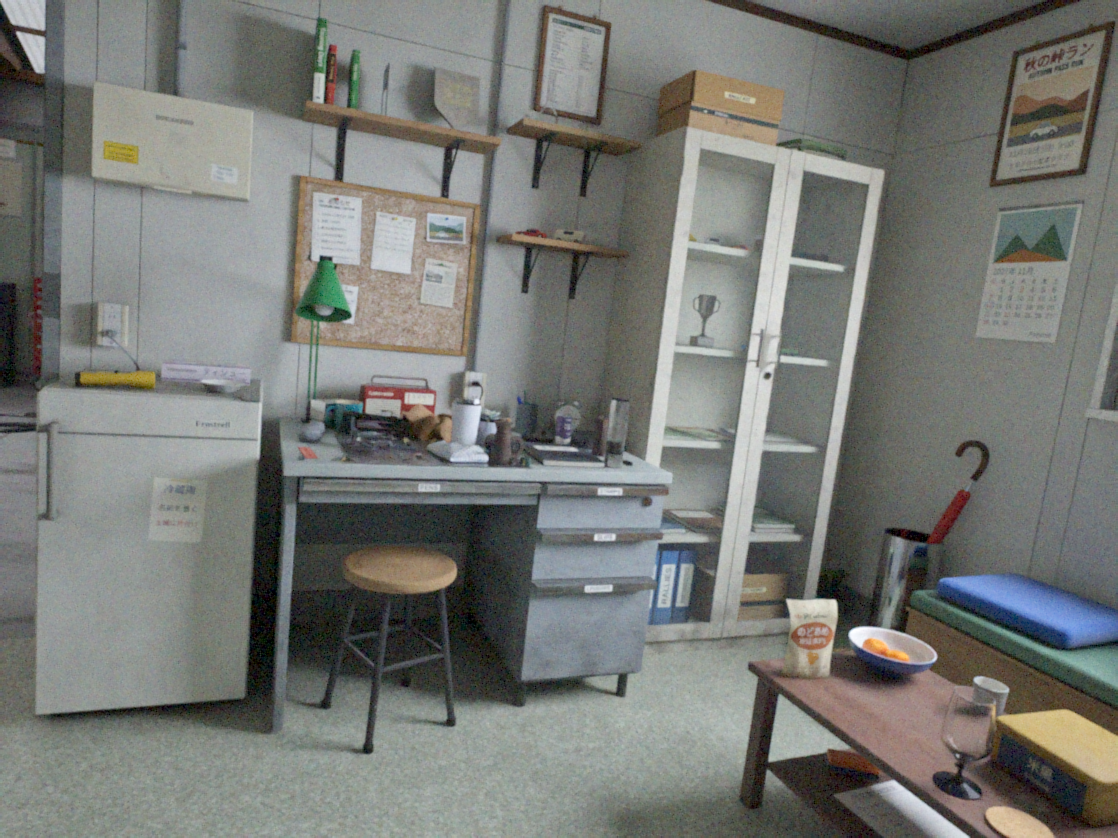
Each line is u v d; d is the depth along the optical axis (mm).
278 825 1606
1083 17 2413
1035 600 2148
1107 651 1977
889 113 3083
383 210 2434
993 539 2617
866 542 3157
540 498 2056
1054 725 1470
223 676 1972
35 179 6678
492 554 2427
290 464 1796
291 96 2296
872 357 3176
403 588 1872
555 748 2004
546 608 2120
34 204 6703
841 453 3295
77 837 1512
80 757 1759
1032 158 2541
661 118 2629
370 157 2405
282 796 1699
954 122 2851
